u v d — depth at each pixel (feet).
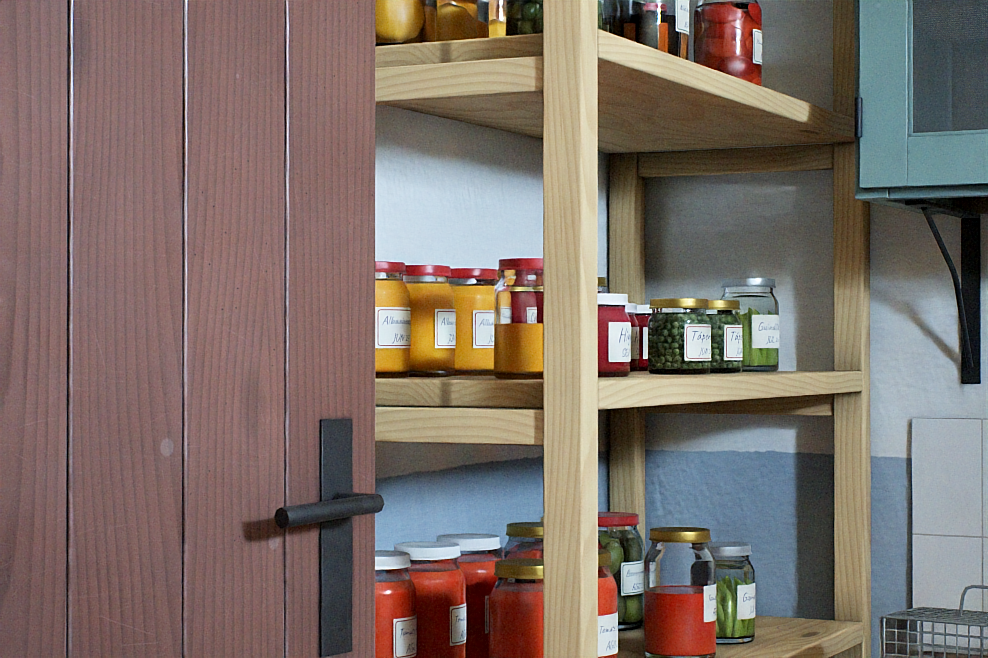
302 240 5.427
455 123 7.586
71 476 4.769
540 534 7.416
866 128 7.385
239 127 5.233
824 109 7.851
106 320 4.859
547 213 5.832
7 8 4.622
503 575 6.137
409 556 6.455
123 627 4.898
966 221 8.282
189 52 5.089
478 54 6.073
